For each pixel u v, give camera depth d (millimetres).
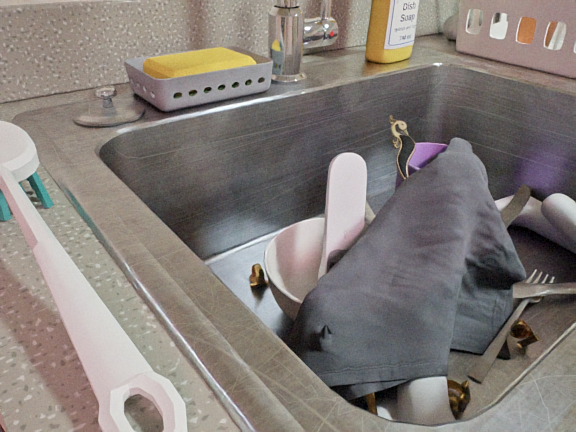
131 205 305
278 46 531
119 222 287
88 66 508
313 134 566
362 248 404
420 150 586
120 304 229
